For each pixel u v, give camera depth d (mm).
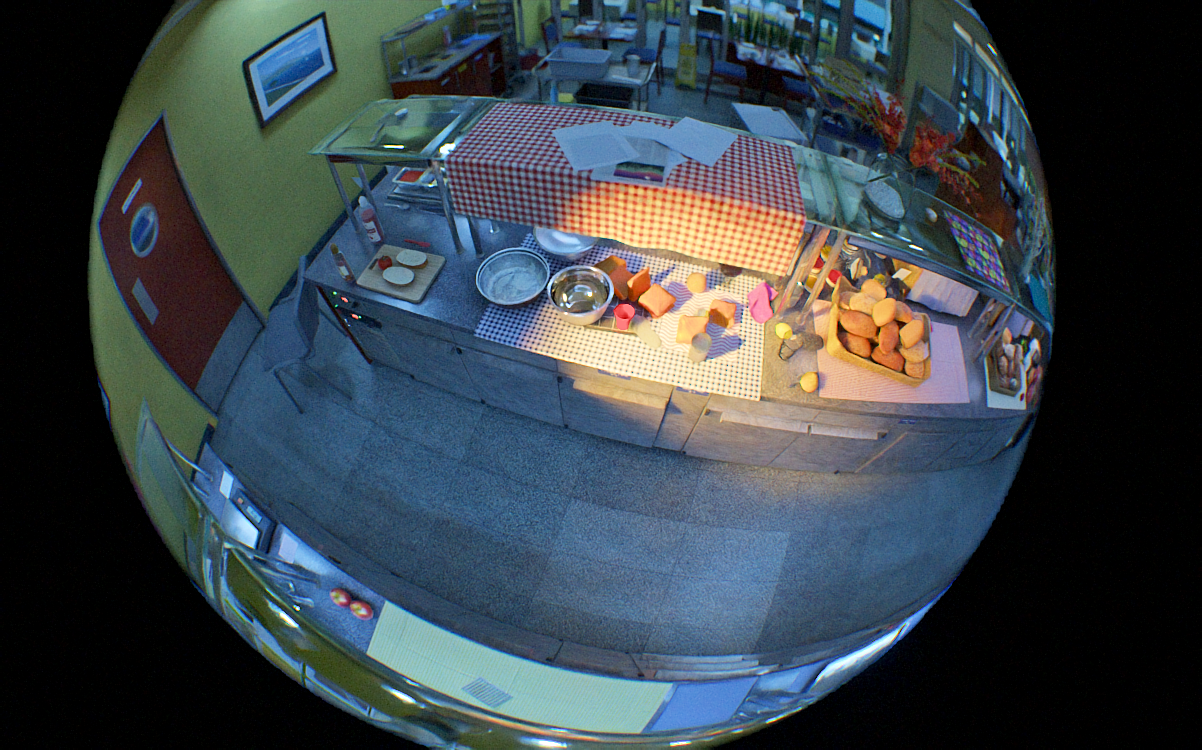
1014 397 927
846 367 1352
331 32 2507
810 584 1399
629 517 1840
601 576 1634
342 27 2602
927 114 3183
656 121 1468
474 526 1821
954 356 1273
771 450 1688
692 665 895
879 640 404
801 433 1437
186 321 1811
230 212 2111
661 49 4632
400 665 669
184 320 1788
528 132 1439
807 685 436
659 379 1400
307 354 1970
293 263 2893
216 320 2140
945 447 1326
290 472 1920
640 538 1759
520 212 1440
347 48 2776
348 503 1846
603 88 3393
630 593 1558
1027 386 876
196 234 1841
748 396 1328
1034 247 682
